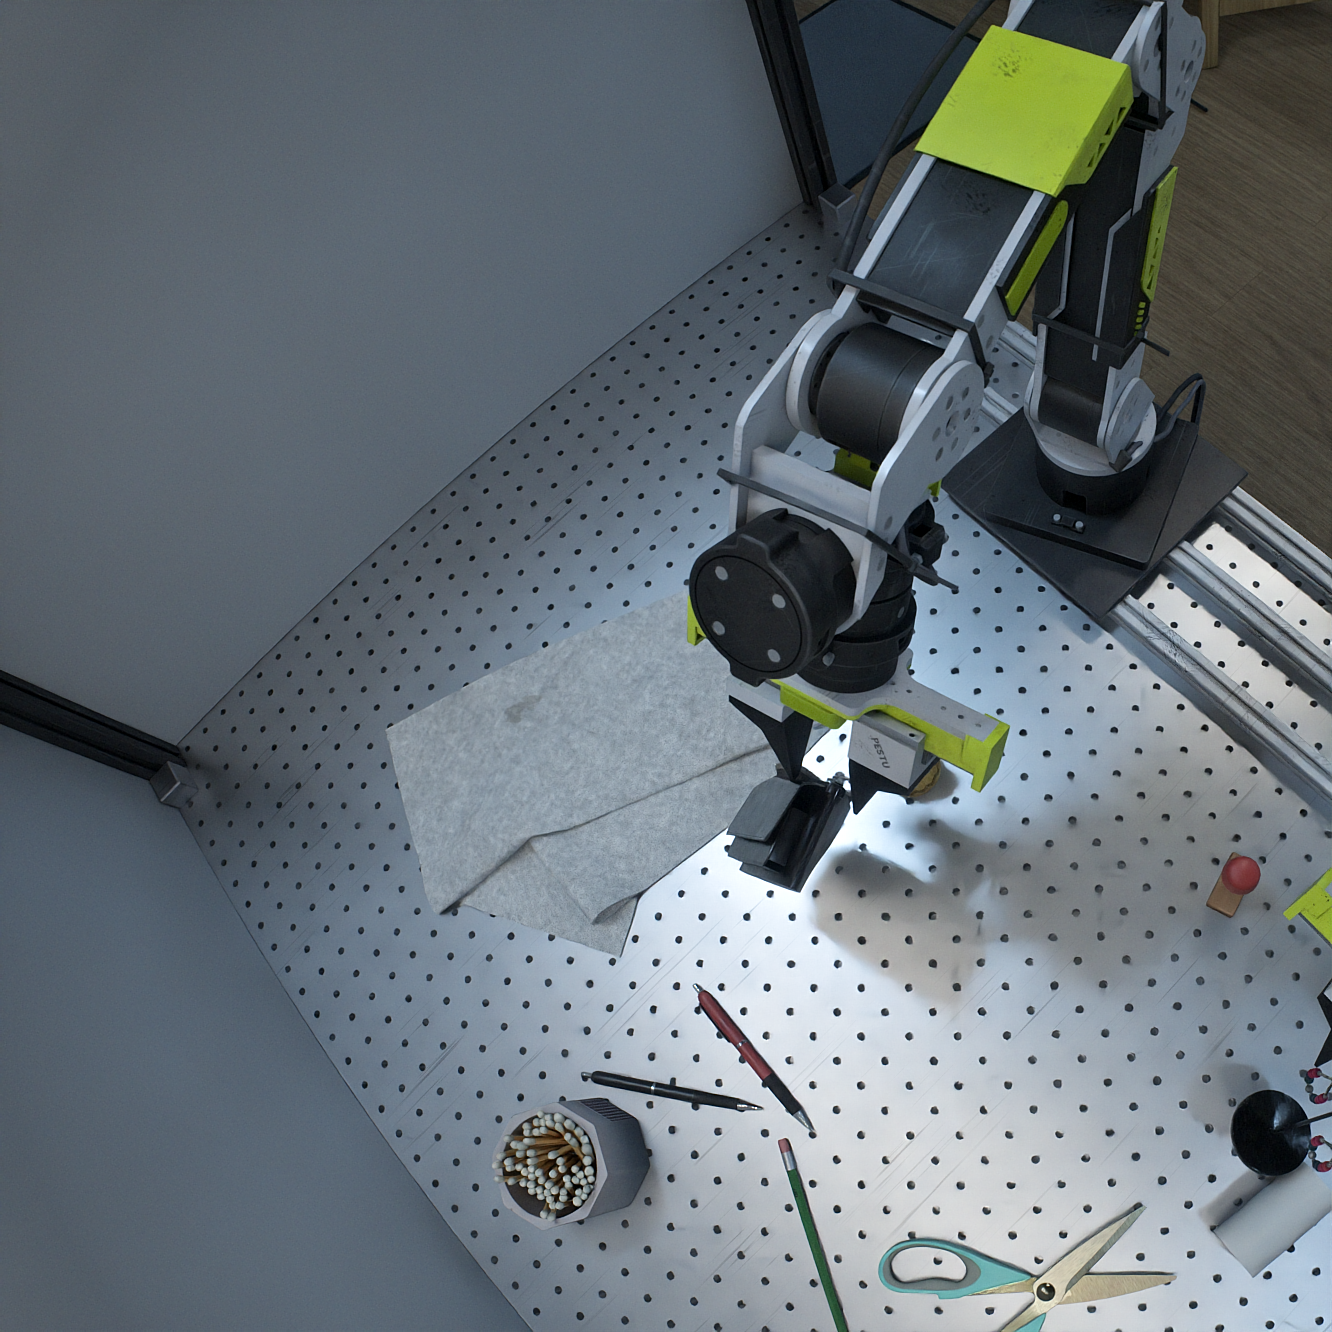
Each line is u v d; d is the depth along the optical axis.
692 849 0.775
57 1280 0.351
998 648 0.831
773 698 0.536
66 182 0.467
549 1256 0.673
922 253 0.416
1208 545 0.863
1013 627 0.837
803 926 0.757
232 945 0.713
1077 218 0.571
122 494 0.628
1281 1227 0.644
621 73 0.737
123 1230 0.411
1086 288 0.611
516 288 0.808
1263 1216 0.649
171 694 0.772
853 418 0.408
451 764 0.799
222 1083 0.577
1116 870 0.770
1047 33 0.422
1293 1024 0.730
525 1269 0.669
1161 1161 0.698
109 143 0.474
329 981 0.739
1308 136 2.239
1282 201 2.164
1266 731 0.784
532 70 0.676
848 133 2.244
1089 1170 0.697
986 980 0.743
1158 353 2.018
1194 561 0.837
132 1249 0.407
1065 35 0.420
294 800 0.791
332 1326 0.491
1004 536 0.835
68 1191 0.396
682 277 0.950
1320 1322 0.662
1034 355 0.904
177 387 0.617
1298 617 0.838
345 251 0.659
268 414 0.694
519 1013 0.733
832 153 2.221
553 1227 0.680
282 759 0.803
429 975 0.746
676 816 0.783
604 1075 0.706
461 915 0.759
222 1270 0.452
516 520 0.879
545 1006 0.736
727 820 0.782
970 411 0.437
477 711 0.814
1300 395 1.983
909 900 0.763
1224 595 0.823
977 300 0.408
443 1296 0.603
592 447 0.903
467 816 0.780
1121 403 0.689
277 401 0.694
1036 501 0.829
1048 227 0.419
